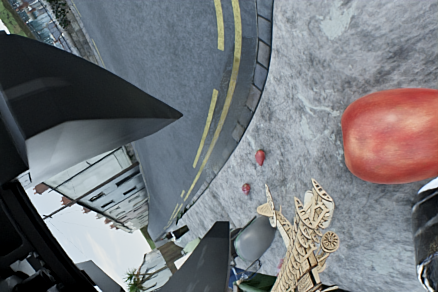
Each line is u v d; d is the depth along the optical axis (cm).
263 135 17.3
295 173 11.1
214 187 45.2
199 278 5.8
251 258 19.3
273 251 19.3
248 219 30.8
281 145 13.5
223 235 6.8
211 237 7.4
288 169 12.9
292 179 12.1
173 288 6.4
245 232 22.7
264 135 17.0
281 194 15.9
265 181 20.5
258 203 24.7
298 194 10.6
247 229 22.7
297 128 8.4
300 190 10.0
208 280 5.3
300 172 9.6
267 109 13.8
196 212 77.8
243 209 32.2
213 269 5.6
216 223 8.1
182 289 6.0
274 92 10.6
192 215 87.9
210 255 6.5
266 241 17.8
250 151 22.6
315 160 5.3
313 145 5.3
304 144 7.5
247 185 26.4
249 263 33.7
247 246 20.9
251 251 19.7
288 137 11.2
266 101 13.3
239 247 22.8
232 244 34.2
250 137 21.0
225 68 85.9
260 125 17.1
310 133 5.5
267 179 19.7
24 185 5.1
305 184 8.4
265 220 20.2
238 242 23.6
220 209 47.3
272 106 12.4
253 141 20.6
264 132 16.7
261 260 25.4
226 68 84.9
